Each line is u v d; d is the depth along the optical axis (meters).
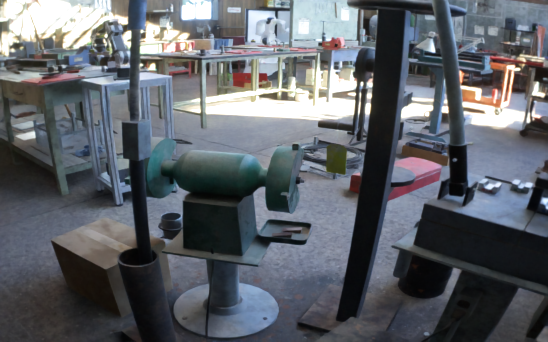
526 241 0.823
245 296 1.631
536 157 3.575
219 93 5.875
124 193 2.655
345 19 6.232
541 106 6.426
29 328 1.373
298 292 1.715
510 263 0.863
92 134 2.476
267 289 1.734
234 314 1.512
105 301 1.512
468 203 0.959
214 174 1.230
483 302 1.018
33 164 3.151
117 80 2.227
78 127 3.216
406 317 1.538
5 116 2.937
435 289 1.634
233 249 1.328
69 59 2.973
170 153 1.364
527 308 1.528
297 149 1.206
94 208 2.430
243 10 8.786
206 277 1.807
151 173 1.259
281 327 1.495
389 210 2.486
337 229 2.258
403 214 2.434
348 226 2.291
